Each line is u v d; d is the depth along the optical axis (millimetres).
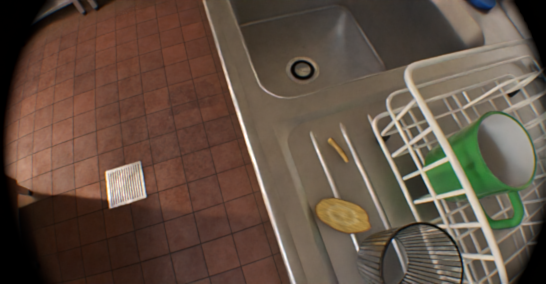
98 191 1159
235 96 337
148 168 1210
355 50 753
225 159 1239
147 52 1469
